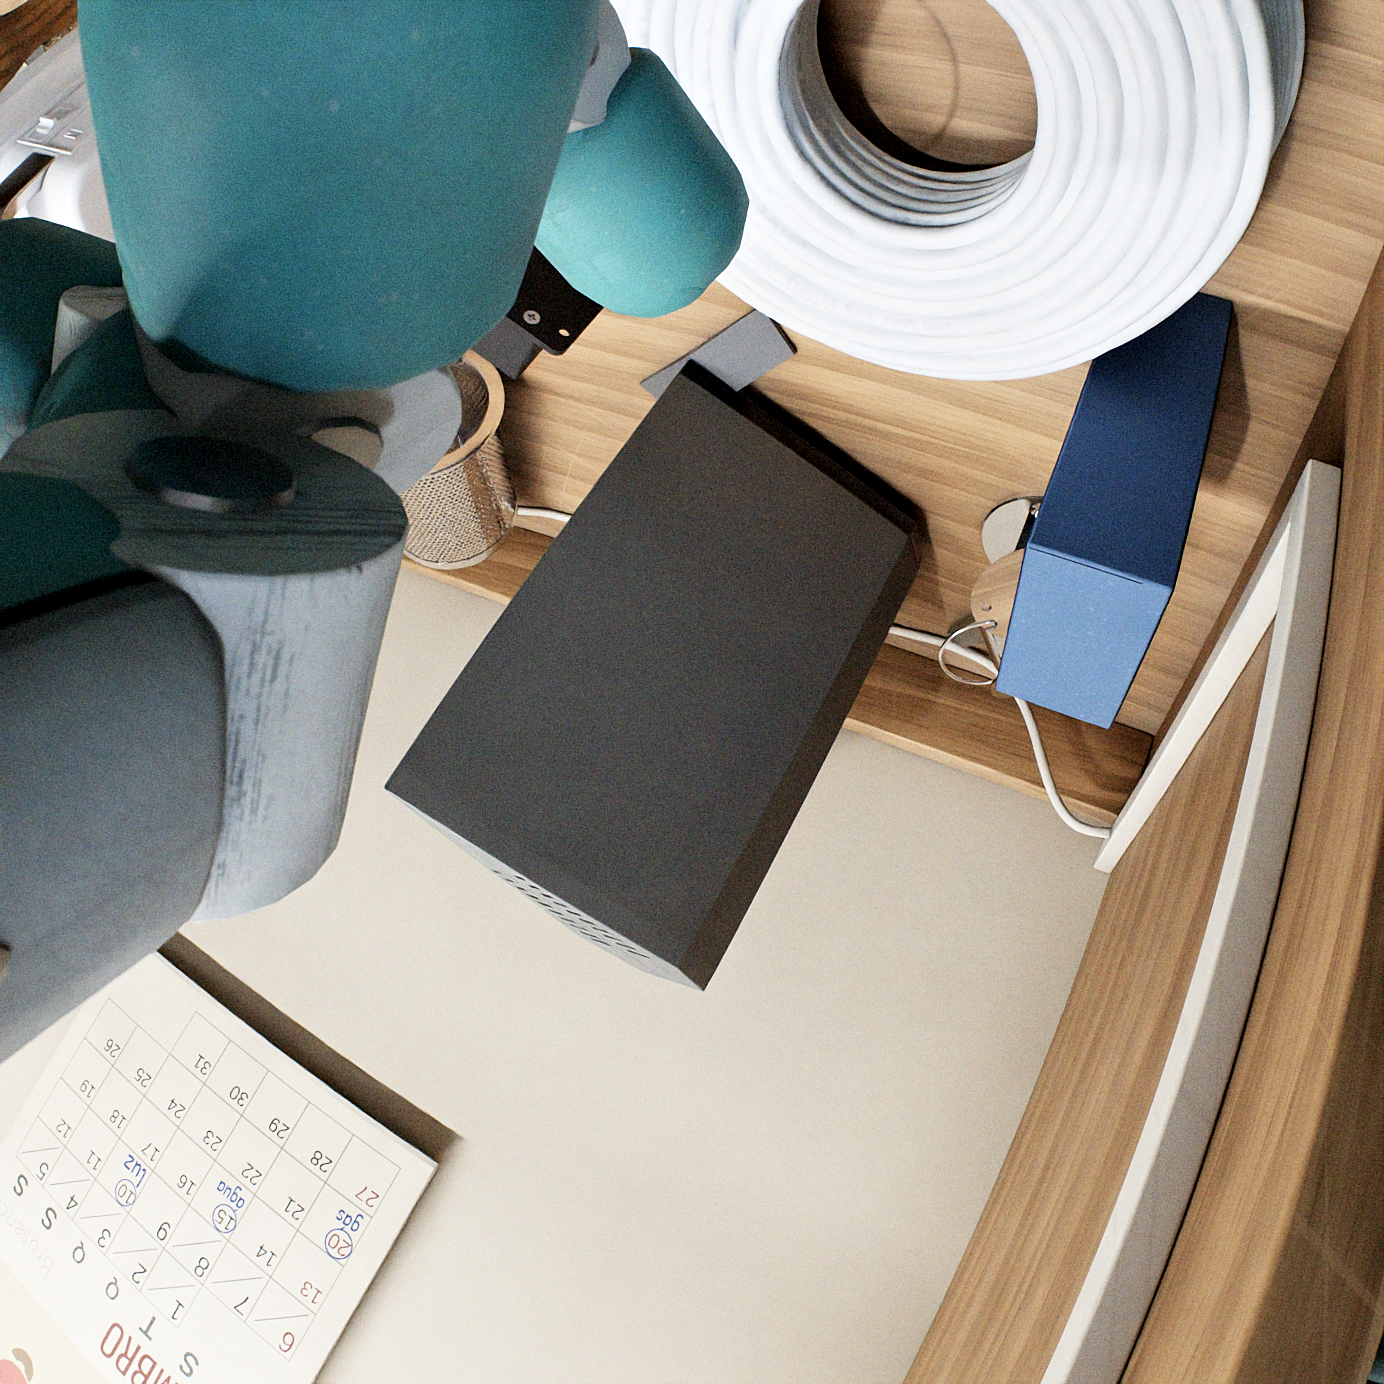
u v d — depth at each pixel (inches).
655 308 3.35
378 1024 16.79
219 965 17.96
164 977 17.60
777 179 8.48
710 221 3.08
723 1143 14.73
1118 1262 4.74
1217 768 9.53
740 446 13.75
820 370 13.31
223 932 18.36
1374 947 4.04
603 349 15.21
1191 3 5.22
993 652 13.27
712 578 12.99
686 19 7.28
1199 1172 4.93
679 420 13.50
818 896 16.78
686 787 12.05
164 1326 13.71
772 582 13.31
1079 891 15.92
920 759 17.86
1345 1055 3.81
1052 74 6.23
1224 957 5.57
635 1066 15.68
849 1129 14.52
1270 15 5.35
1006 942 15.70
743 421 13.90
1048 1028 14.78
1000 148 8.98
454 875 18.22
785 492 13.81
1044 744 16.96
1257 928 5.62
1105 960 12.47
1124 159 6.54
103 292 2.18
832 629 13.45
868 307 9.25
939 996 15.43
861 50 8.73
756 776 12.43
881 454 14.21
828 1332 12.82
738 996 16.05
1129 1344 4.46
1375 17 5.82
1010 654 9.17
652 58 2.79
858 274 8.93
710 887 11.80
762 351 13.26
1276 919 5.57
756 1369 12.67
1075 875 16.09
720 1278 13.54
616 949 12.71
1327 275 8.13
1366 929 4.10
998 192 7.97
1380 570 5.62
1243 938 5.61
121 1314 13.88
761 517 13.54
